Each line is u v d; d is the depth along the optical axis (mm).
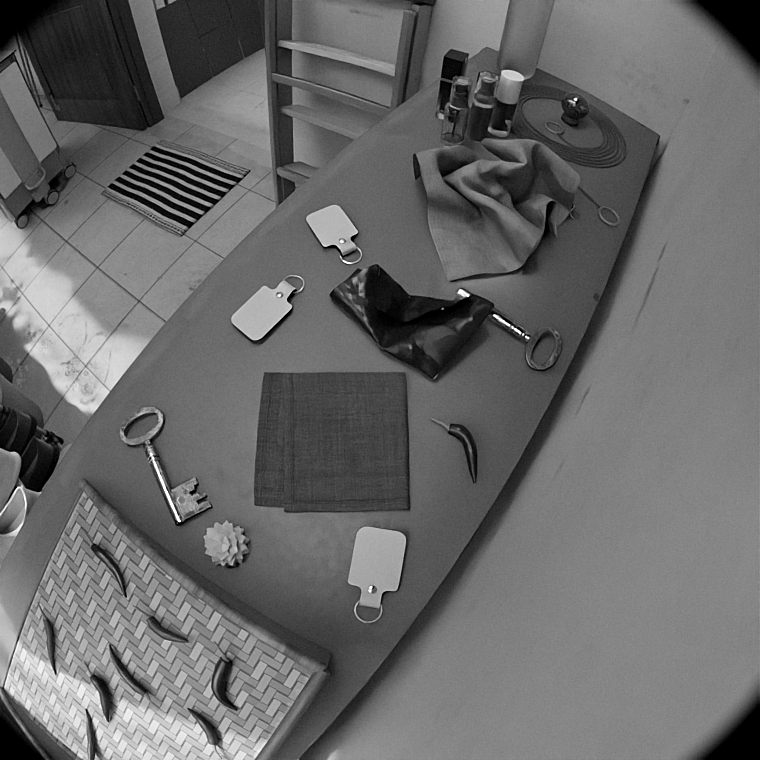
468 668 243
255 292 498
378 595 382
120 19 1198
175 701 333
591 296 509
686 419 183
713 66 411
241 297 496
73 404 1321
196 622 368
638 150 633
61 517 398
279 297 487
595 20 552
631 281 489
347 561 400
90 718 309
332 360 471
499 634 242
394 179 566
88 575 375
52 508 401
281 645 308
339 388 454
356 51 951
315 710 344
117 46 1310
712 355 185
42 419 1285
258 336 470
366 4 795
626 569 159
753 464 110
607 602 156
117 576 370
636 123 670
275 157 1291
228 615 319
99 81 1536
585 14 553
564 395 540
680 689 78
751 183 196
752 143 205
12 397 1098
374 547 398
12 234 1614
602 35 573
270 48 934
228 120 1836
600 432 314
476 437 445
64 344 1400
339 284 478
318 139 1349
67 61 1421
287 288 489
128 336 1414
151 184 1667
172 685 340
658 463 190
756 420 120
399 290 482
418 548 406
